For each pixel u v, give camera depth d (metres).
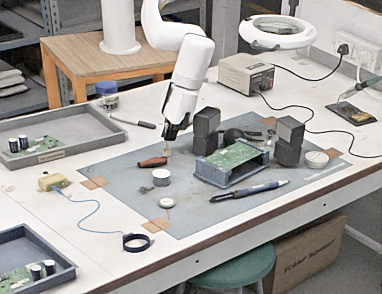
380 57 2.358
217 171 1.880
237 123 2.179
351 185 2.087
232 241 1.847
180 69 1.813
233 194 1.868
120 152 1.997
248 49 4.415
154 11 1.781
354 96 2.396
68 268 1.560
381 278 2.893
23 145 1.934
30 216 1.743
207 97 2.289
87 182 1.872
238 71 2.271
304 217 2.018
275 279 2.639
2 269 1.587
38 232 1.701
